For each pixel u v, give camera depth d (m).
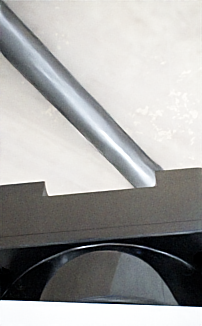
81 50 0.205
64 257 0.097
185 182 0.111
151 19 0.203
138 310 0.063
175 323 0.061
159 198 0.107
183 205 0.104
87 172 0.233
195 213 0.101
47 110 0.216
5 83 0.208
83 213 0.105
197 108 0.224
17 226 0.103
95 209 0.105
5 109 0.214
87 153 0.229
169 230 0.097
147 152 0.232
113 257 0.095
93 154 0.229
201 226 0.098
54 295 0.089
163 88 0.218
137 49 0.208
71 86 0.202
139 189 0.110
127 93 0.217
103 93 0.215
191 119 0.227
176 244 0.098
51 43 0.202
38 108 0.215
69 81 0.201
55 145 0.225
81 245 0.098
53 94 0.201
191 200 0.105
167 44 0.208
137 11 0.200
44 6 0.195
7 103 0.212
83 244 0.098
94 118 0.208
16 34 0.188
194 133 0.230
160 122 0.225
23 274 0.099
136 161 0.221
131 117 0.223
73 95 0.203
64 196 0.110
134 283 0.089
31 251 0.098
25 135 0.221
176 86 0.218
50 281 0.093
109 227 0.100
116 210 0.104
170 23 0.204
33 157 0.226
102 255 0.095
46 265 0.097
